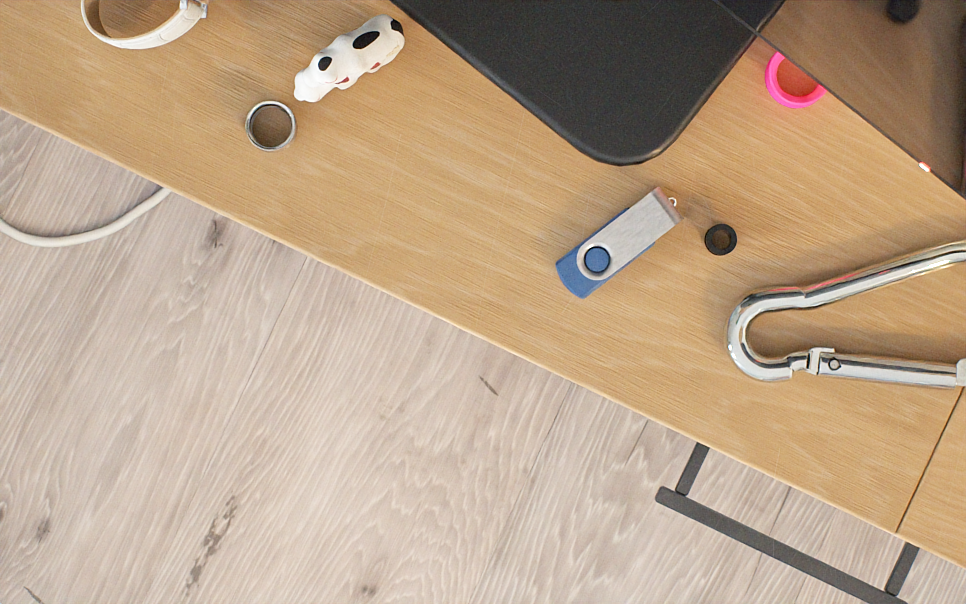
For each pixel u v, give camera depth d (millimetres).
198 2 1057
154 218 1598
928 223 1075
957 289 1074
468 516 1591
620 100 1065
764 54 1078
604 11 1066
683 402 1073
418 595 1589
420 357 1594
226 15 1080
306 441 1593
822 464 1072
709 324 1074
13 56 1079
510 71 1065
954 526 1071
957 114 858
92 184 1599
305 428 1593
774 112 1077
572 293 1075
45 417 1594
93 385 1595
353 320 1595
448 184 1077
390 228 1076
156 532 1591
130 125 1078
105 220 1598
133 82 1079
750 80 1078
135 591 1590
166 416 1594
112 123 1078
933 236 1075
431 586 1590
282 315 1596
